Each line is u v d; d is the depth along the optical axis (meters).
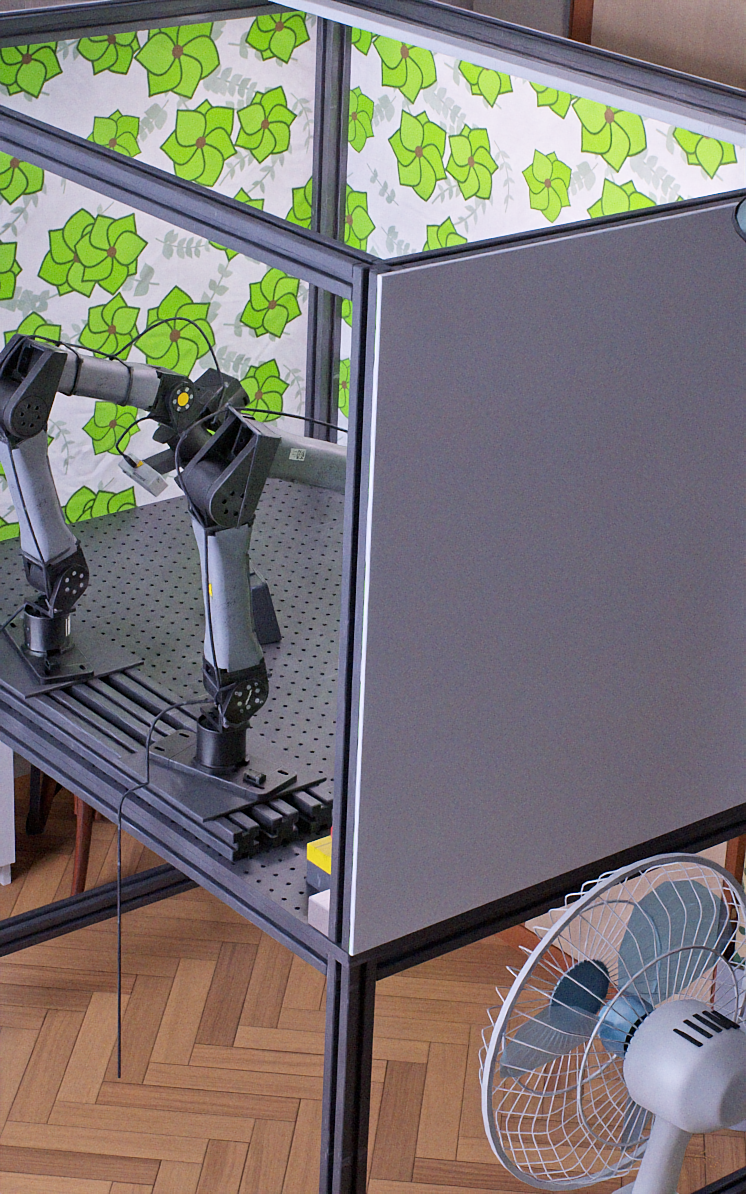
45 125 3.140
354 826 2.918
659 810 3.244
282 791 3.233
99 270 3.956
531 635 2.982
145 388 3.484
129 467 3.593
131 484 4.138
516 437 2.854
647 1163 2.668
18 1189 3.988
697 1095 2.544
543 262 2.787
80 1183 4.007
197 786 3.236
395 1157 4.098
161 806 3.261
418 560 2.826
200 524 3.106
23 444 3.373
